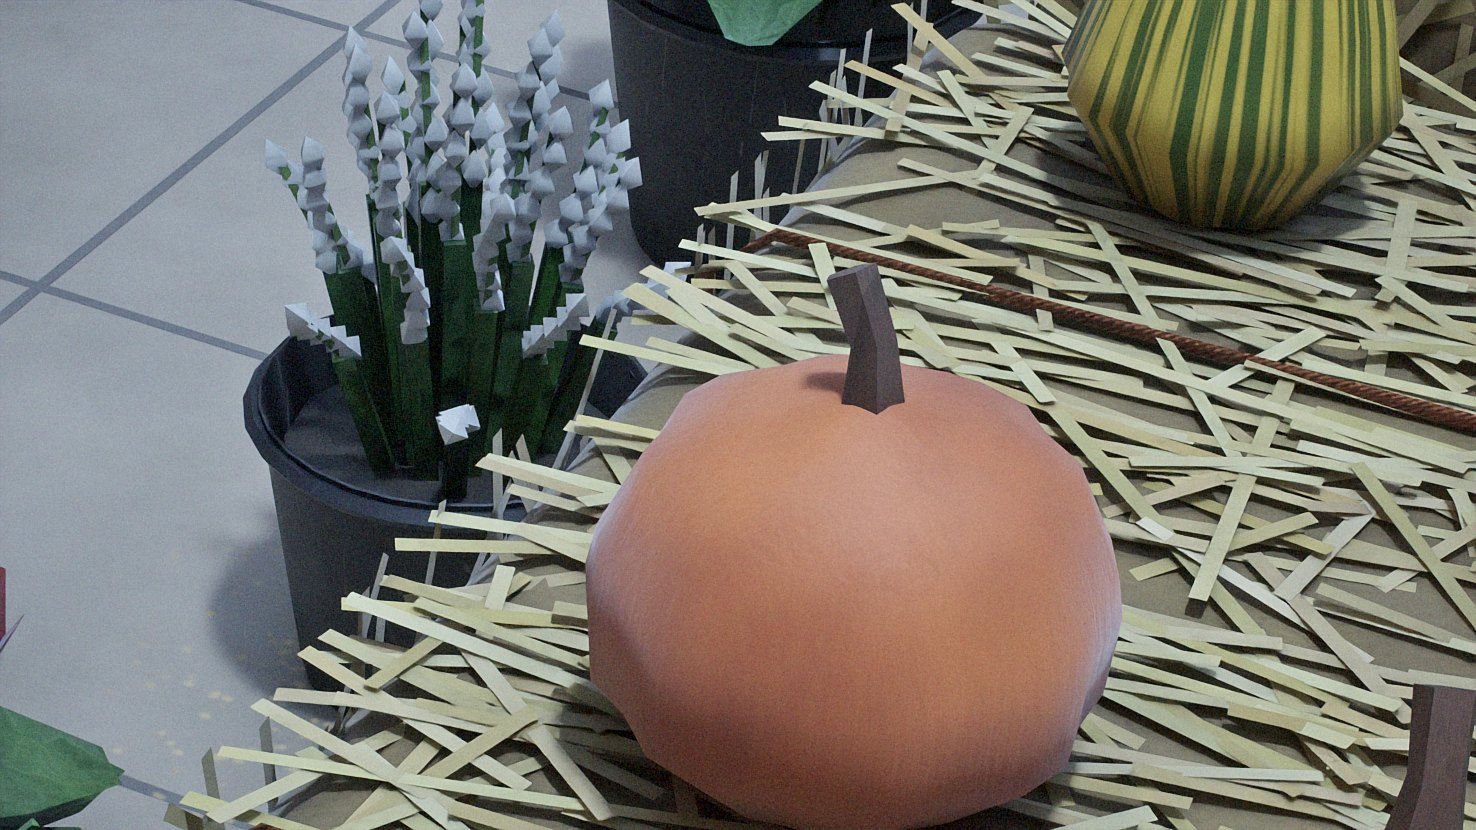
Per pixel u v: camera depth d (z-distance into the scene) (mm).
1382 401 838
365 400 1109
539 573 774
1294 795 728
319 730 724
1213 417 828
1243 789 730
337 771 716
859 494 676
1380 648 772
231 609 1195
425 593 763
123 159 1401
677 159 1331
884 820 683
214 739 1144
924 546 673
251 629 1187
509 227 1090
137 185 1388
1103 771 730
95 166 1396
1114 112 869
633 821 711
